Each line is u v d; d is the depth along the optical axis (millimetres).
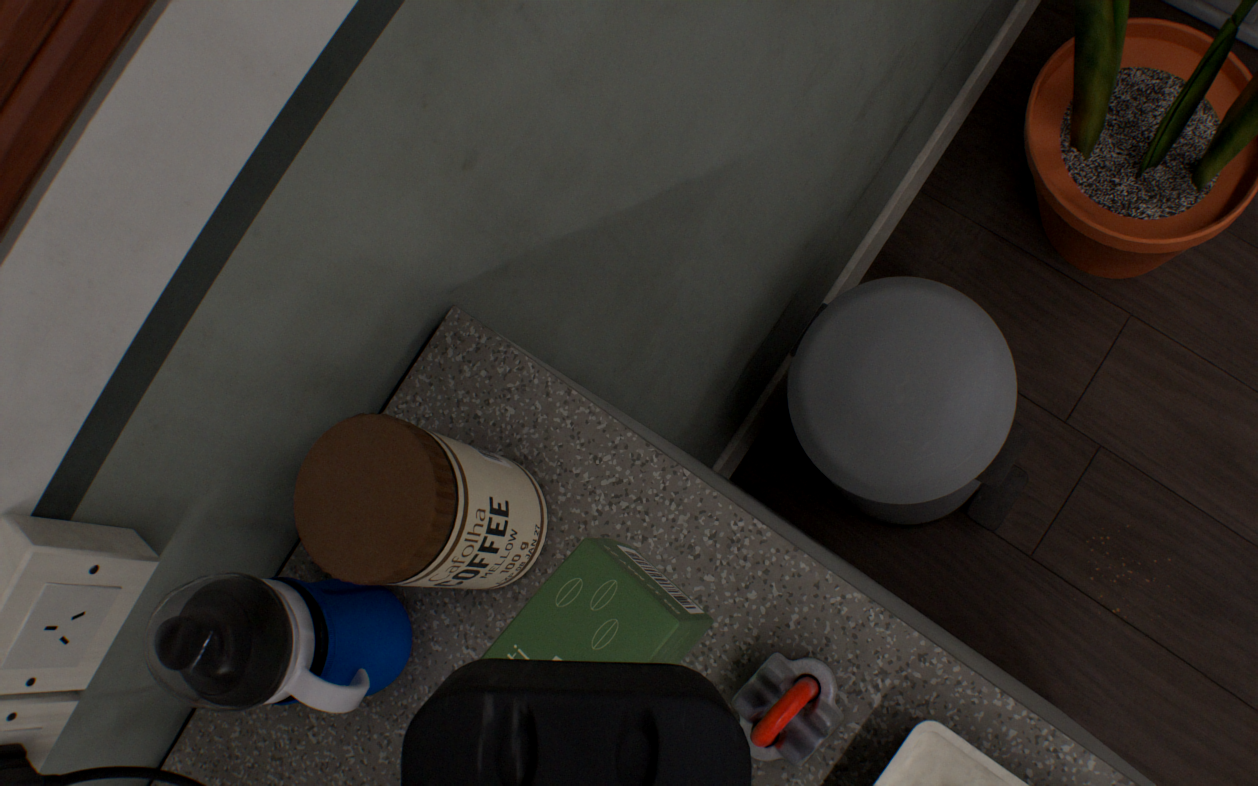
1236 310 1312
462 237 601
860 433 1048
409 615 576
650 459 554
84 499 450
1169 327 1335
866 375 1052
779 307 1239
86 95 322
